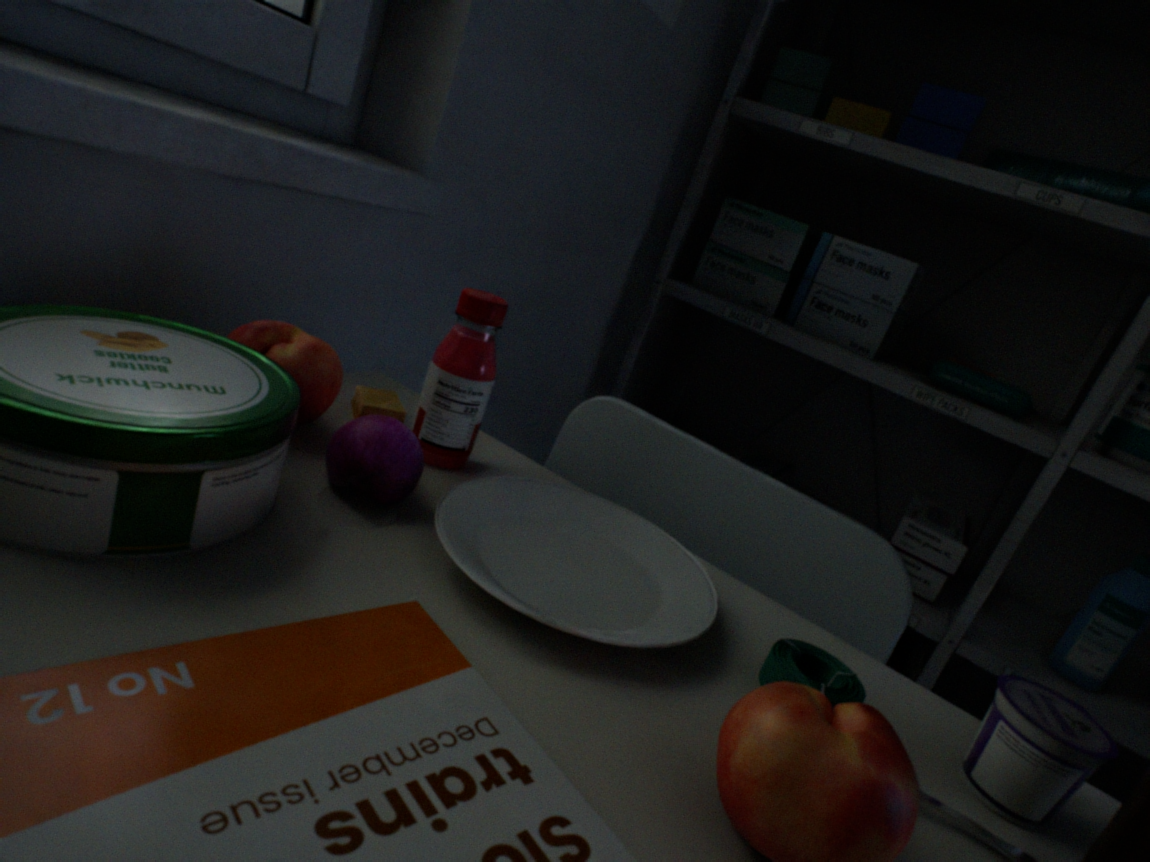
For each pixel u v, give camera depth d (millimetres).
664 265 1504
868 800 318
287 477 533
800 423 1815
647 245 1555
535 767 355
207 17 745
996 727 457
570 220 1266
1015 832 445
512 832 316
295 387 486
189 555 416
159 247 697
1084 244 1394
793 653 502
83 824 259
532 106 1050
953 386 1320
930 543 1391
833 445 1783
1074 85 1473
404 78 938
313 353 575
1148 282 1453
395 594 450
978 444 1630
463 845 302
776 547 664
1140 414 1205
